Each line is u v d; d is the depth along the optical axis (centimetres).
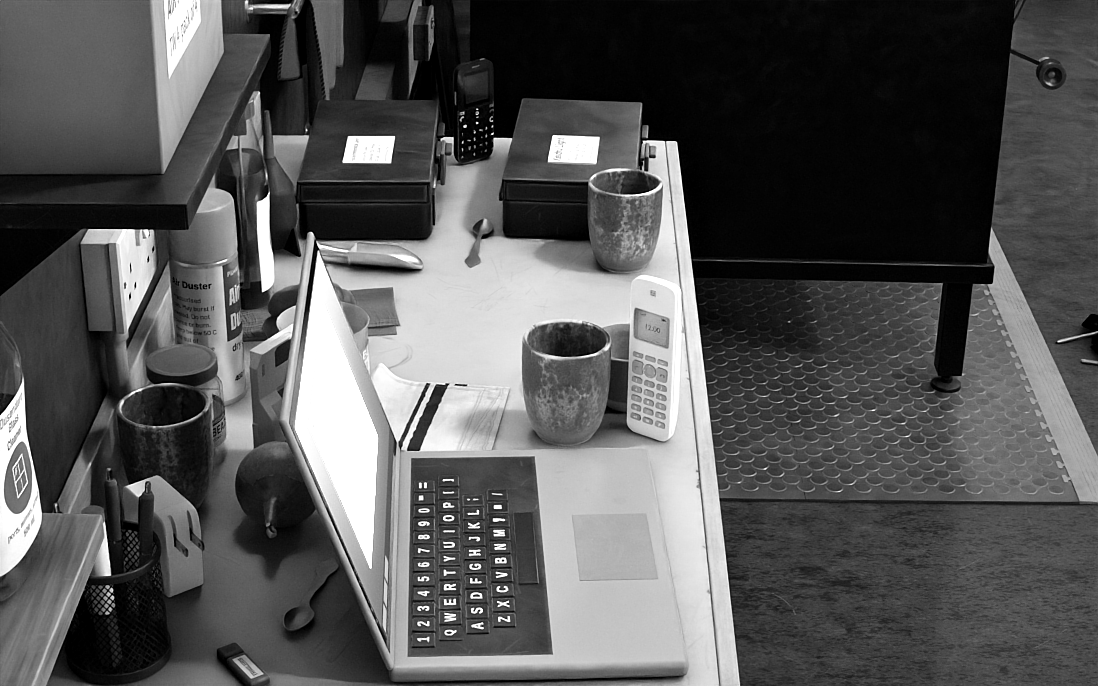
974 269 359.4
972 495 340.8
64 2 121.6
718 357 388.5
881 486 343.6
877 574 319.0
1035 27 597.9
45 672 109.6
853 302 412.2
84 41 122.8
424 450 173.8
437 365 189.8
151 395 165.0
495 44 343.1
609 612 149.3
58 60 123.4
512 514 162.0
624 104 236.9
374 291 202.0
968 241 358.2
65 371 157.3
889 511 337.0
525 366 173.2
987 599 312.2
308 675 144.0
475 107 235.2
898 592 314.2
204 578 155.5
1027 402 372.4
